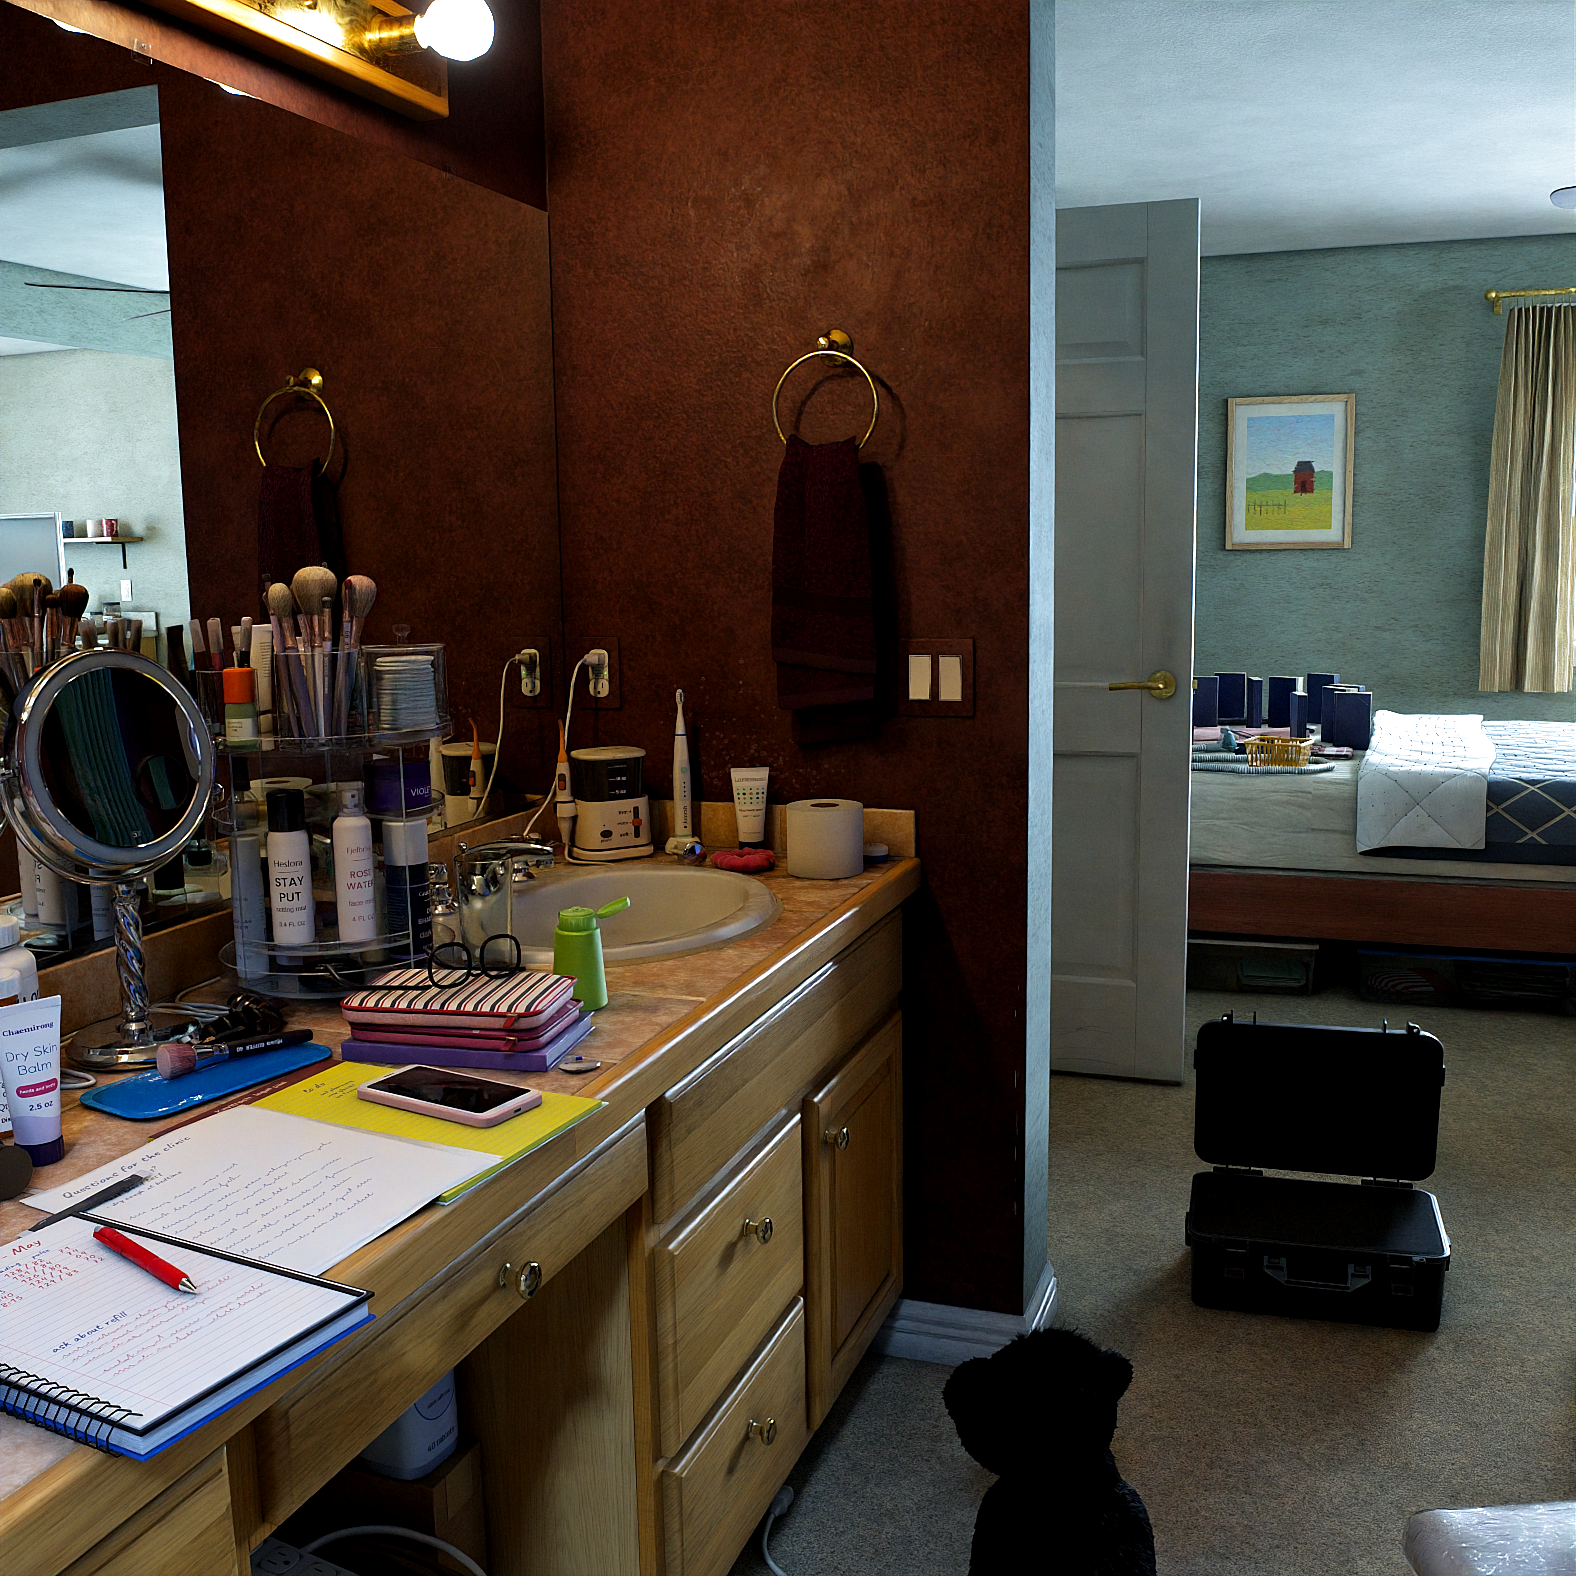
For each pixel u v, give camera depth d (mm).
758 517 2365
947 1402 1631
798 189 2269
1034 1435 1610
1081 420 3547
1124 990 3699
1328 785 4228
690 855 2310
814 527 2252
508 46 2280
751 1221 1768
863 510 2227
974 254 2196
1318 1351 2460
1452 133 4413
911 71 2187
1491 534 5999
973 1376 1637
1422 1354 2440
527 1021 1416
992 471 2233
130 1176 1161
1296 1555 1956
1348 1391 2339
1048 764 2430
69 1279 971
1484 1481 2099
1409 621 6279
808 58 2235
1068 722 3651
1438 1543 1227
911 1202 2446
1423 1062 2700
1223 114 4213
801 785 2406
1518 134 4422
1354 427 6242
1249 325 6321
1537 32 3514
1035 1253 2486
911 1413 2312
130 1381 846
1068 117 4233
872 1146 2228
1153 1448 2205
